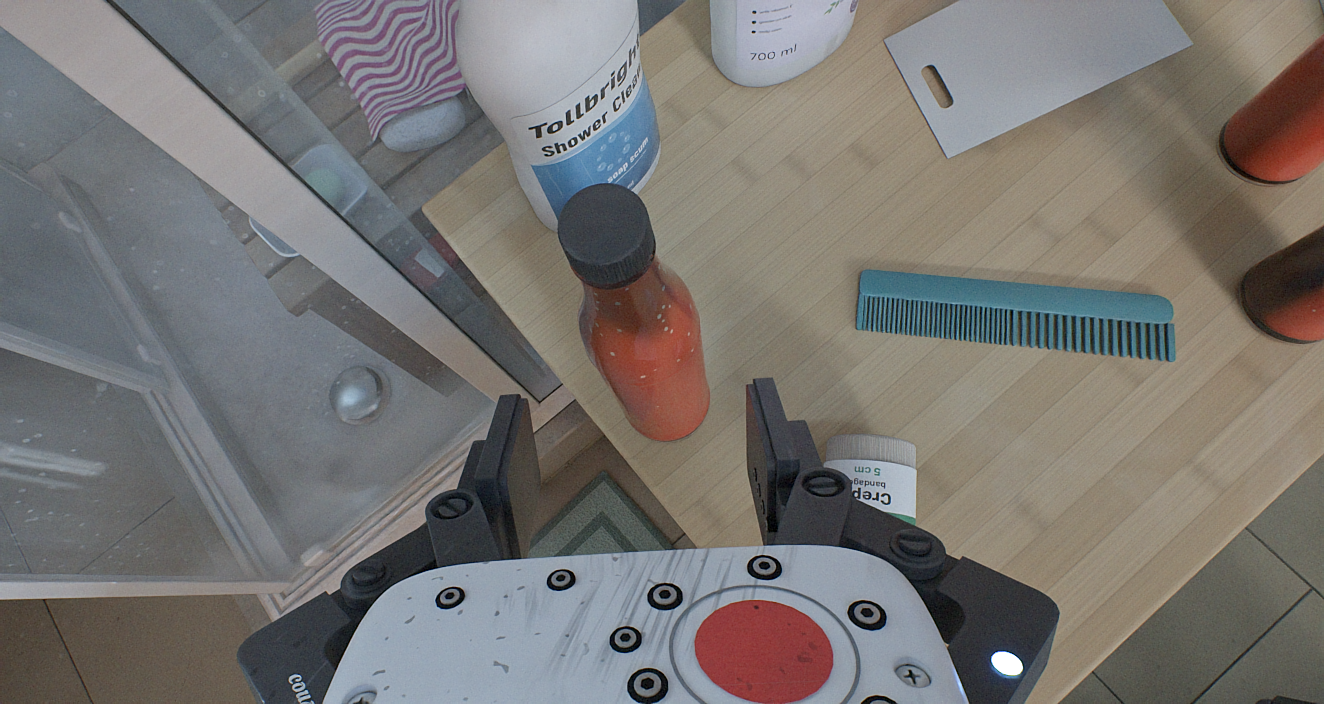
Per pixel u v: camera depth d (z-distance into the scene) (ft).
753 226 1.353
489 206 1.436
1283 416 1.147
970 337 1.236
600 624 0.392
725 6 1.258
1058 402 1.196
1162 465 1.149
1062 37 1.309
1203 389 1.173
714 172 1.395
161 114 1.270
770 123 1.410
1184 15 1.365
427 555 0.522
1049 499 1.155
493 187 1.447
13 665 4.016
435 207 1.451
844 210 1.339
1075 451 1.171
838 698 0.343
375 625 0.414
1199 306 1.211
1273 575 3.381
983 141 1.322
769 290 1.313
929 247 1.299
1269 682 3.263
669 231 1.371
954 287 1.259
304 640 0.471
